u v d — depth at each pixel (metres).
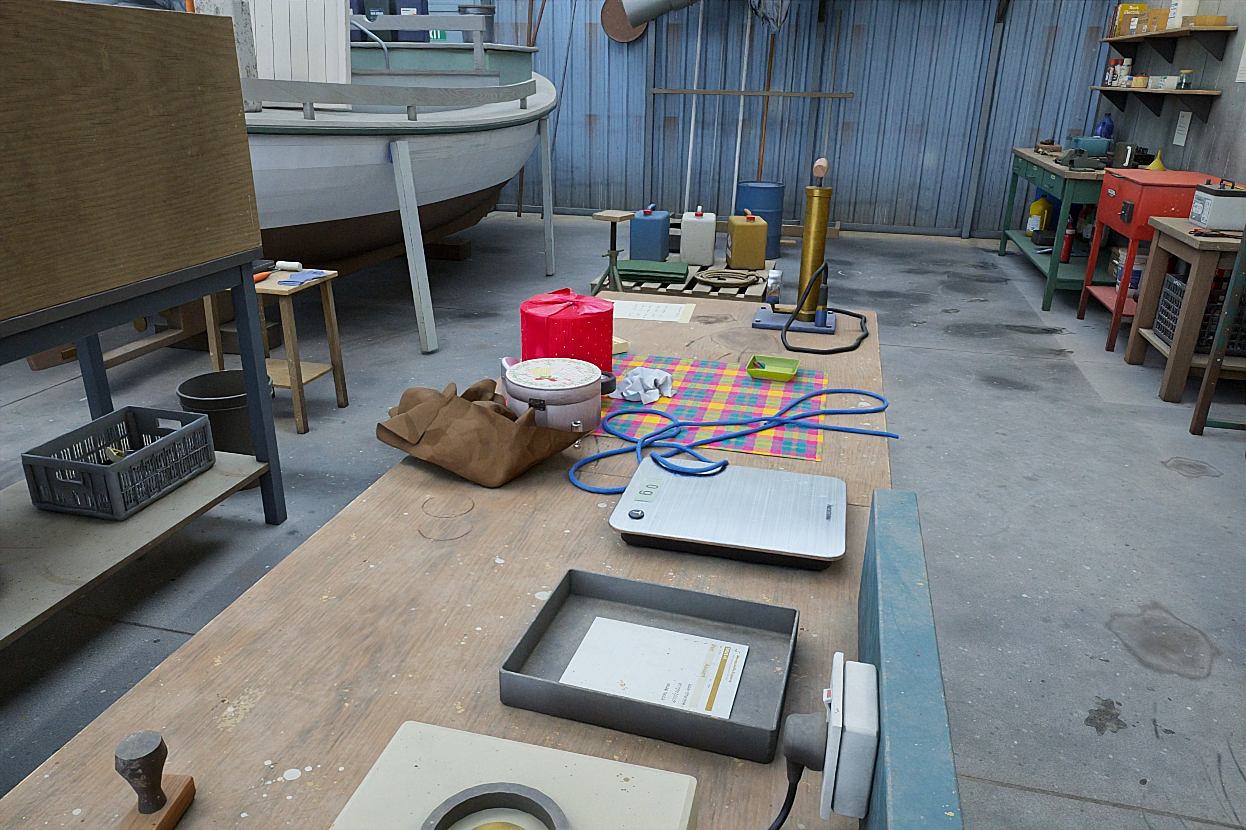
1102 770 1.887
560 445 1.127
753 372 1.503
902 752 0.506
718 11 8.096
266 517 2.832
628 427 1.299
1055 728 2.008
